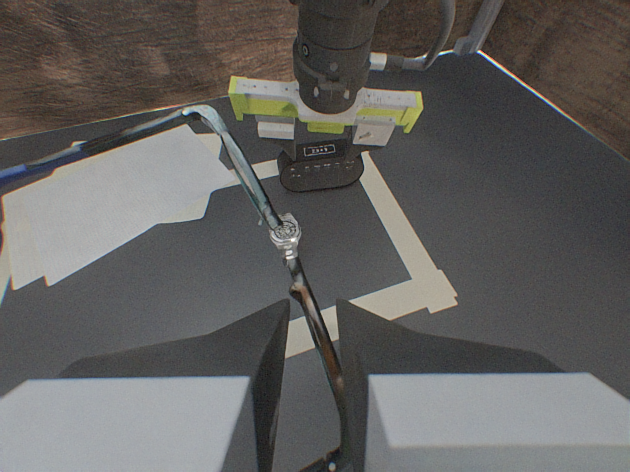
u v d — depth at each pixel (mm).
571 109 459
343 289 312
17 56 396
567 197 373
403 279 316
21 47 389
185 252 346
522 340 276
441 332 283
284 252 301
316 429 242
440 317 291
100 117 501
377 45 543
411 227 355
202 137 470
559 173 397
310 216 370
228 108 515
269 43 480
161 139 466
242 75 513
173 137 469
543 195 376
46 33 384
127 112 508
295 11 451
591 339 275
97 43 410
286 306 90
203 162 434
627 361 263
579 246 332
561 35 445
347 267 327
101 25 394
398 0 485
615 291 301
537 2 466
